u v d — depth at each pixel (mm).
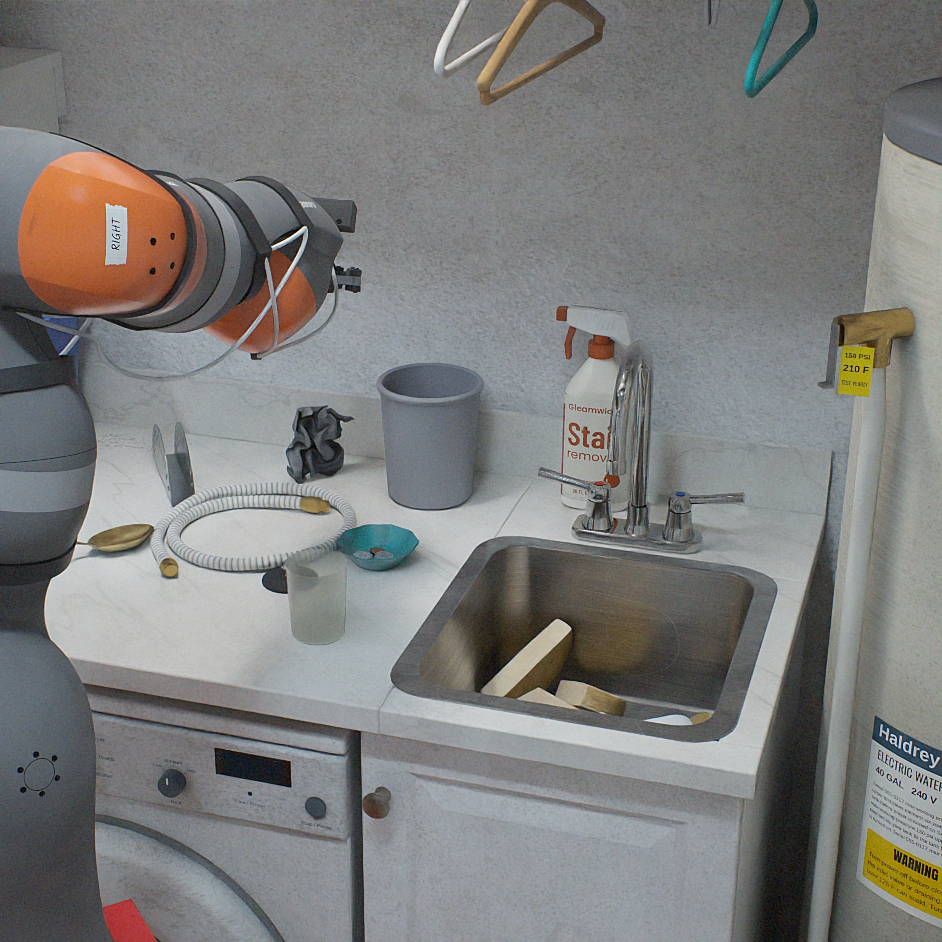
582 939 1825
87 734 1392
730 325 2151
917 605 1714
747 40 2011
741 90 2035
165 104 2265
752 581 2022
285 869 1901
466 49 2115
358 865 1904
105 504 2215
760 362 2158
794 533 2149
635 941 1805
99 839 1925
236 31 2196
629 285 2170
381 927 1901
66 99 2306
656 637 2098
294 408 2370
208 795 1884
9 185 1252
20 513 1316
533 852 1800
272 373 2375
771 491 2206
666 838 1748
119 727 1884
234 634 1899
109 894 1933
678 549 2088
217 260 1461
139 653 1859
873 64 1979
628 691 2136
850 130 2015
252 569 2035
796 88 2015
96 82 2283
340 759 1814
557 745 1708
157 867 1908
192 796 1891
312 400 2356
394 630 1910
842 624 1770
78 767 1377
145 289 1287
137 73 2260
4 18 2287
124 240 1255
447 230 2215
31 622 1441
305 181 2248
